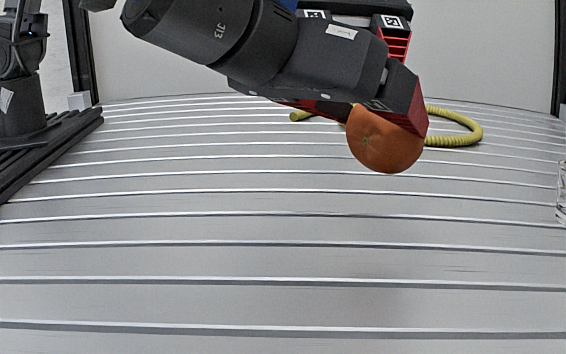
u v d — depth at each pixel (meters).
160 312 0.323
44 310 0.335
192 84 0.960
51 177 0.584
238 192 0.493
